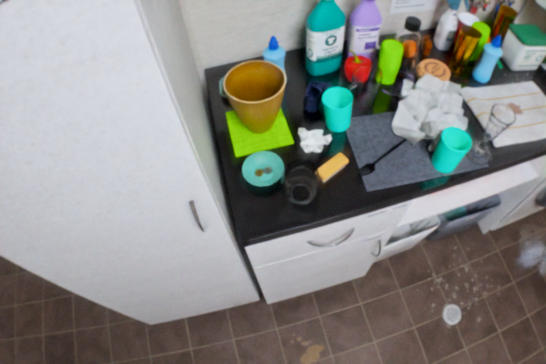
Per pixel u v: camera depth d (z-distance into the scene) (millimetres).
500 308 1421
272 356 1394
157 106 418
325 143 862
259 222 771
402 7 1045
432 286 1517
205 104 1072
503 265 1536
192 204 623
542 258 1530
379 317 1460
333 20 864
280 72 815
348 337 1421
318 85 902
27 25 274
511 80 995
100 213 579
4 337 1417
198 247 807
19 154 406
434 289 1508
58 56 315
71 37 304
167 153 498
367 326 1442
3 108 339
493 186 1164
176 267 881
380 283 1546
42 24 280
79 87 357
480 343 1345
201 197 624
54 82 339
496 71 1019
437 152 785
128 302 1049
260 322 1479
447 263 1571
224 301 1311
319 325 1459
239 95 879
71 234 611
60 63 323
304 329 1453
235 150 880
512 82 989
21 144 393
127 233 664
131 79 372
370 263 1266
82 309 1519
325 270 1159
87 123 404
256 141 892
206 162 665
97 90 369
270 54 890
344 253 1047
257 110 780
